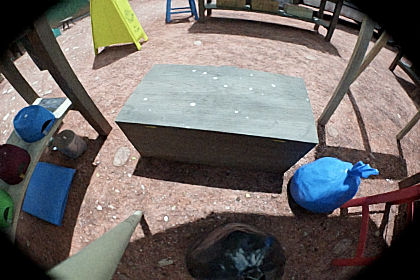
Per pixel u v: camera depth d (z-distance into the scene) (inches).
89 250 3.49
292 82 25.78
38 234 22.41
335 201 20.37
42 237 22.19
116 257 4.08
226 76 26.29
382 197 17.14
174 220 26.01
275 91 24.47
